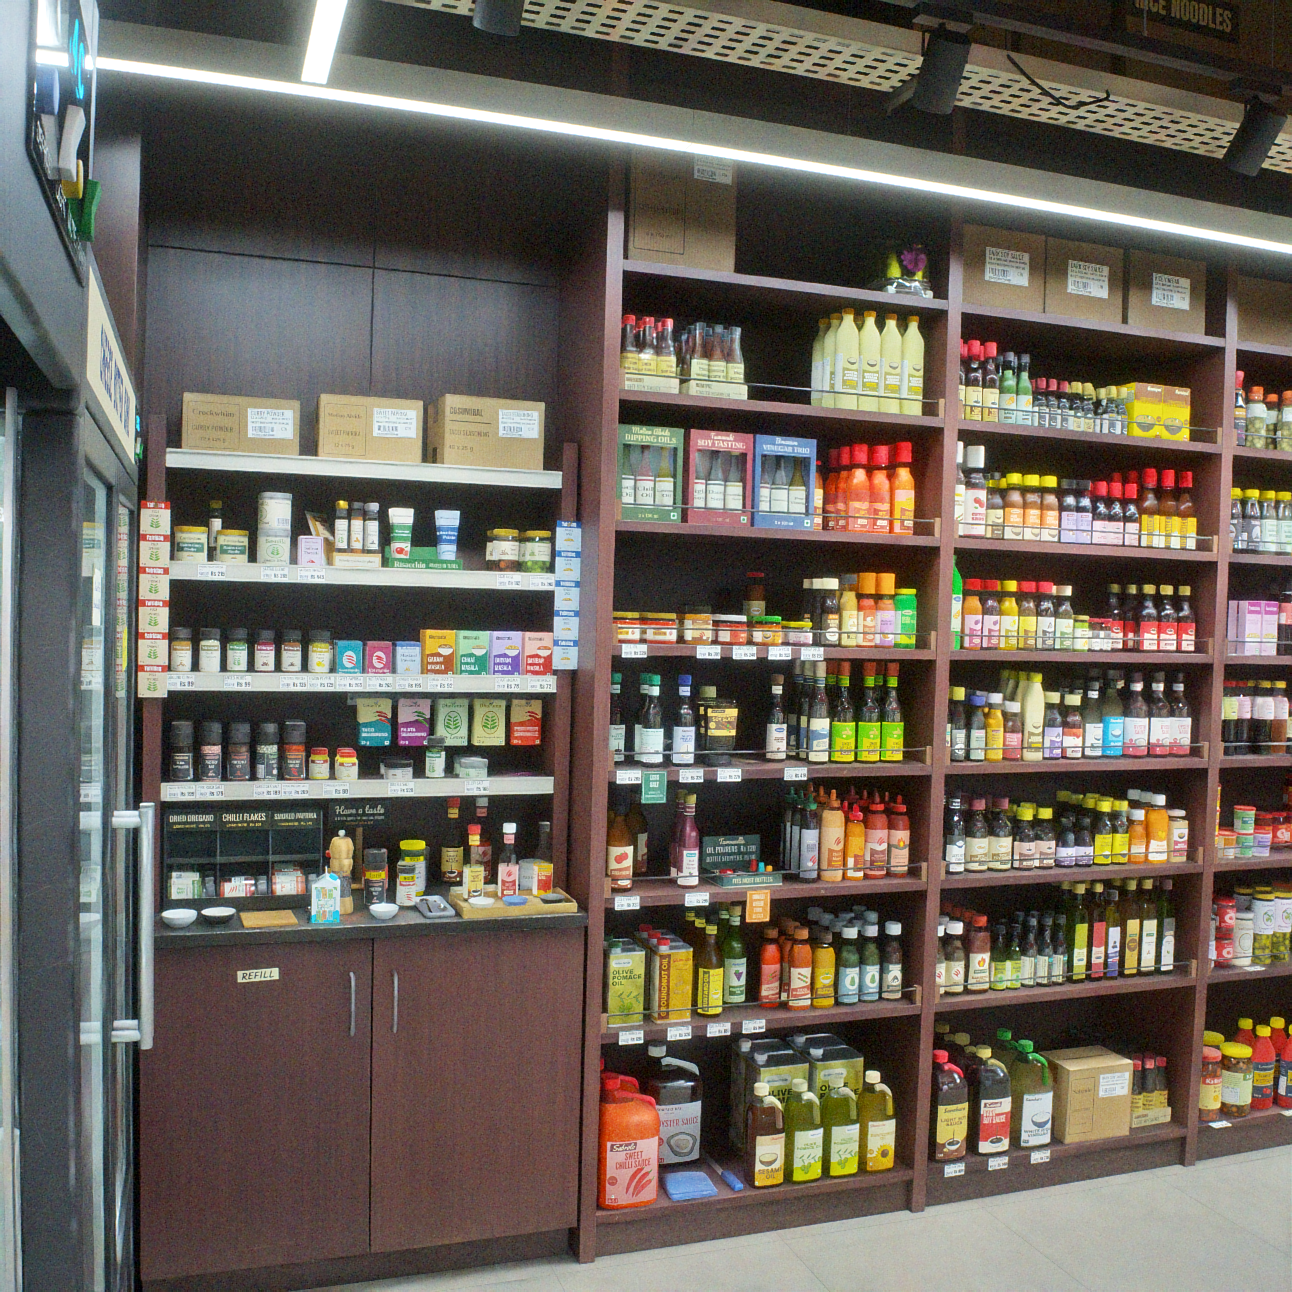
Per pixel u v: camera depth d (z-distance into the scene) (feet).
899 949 11.044
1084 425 11.436
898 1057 11.307
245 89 10.082
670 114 8.613
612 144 9.701
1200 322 11.776
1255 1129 12.411
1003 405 11.162
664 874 10.889
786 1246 10.409
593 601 9.910
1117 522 11.590
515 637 10.203
